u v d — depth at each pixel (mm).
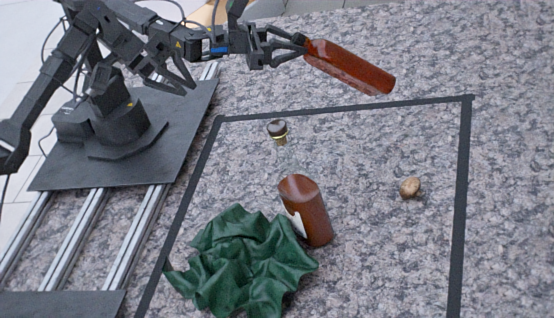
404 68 1959
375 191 1658
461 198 1578
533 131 1669
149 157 1892
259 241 1598
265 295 1502
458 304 1389
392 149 1744
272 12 3965
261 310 1468
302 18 2270
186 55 1557
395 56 2008
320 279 1516
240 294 1502
